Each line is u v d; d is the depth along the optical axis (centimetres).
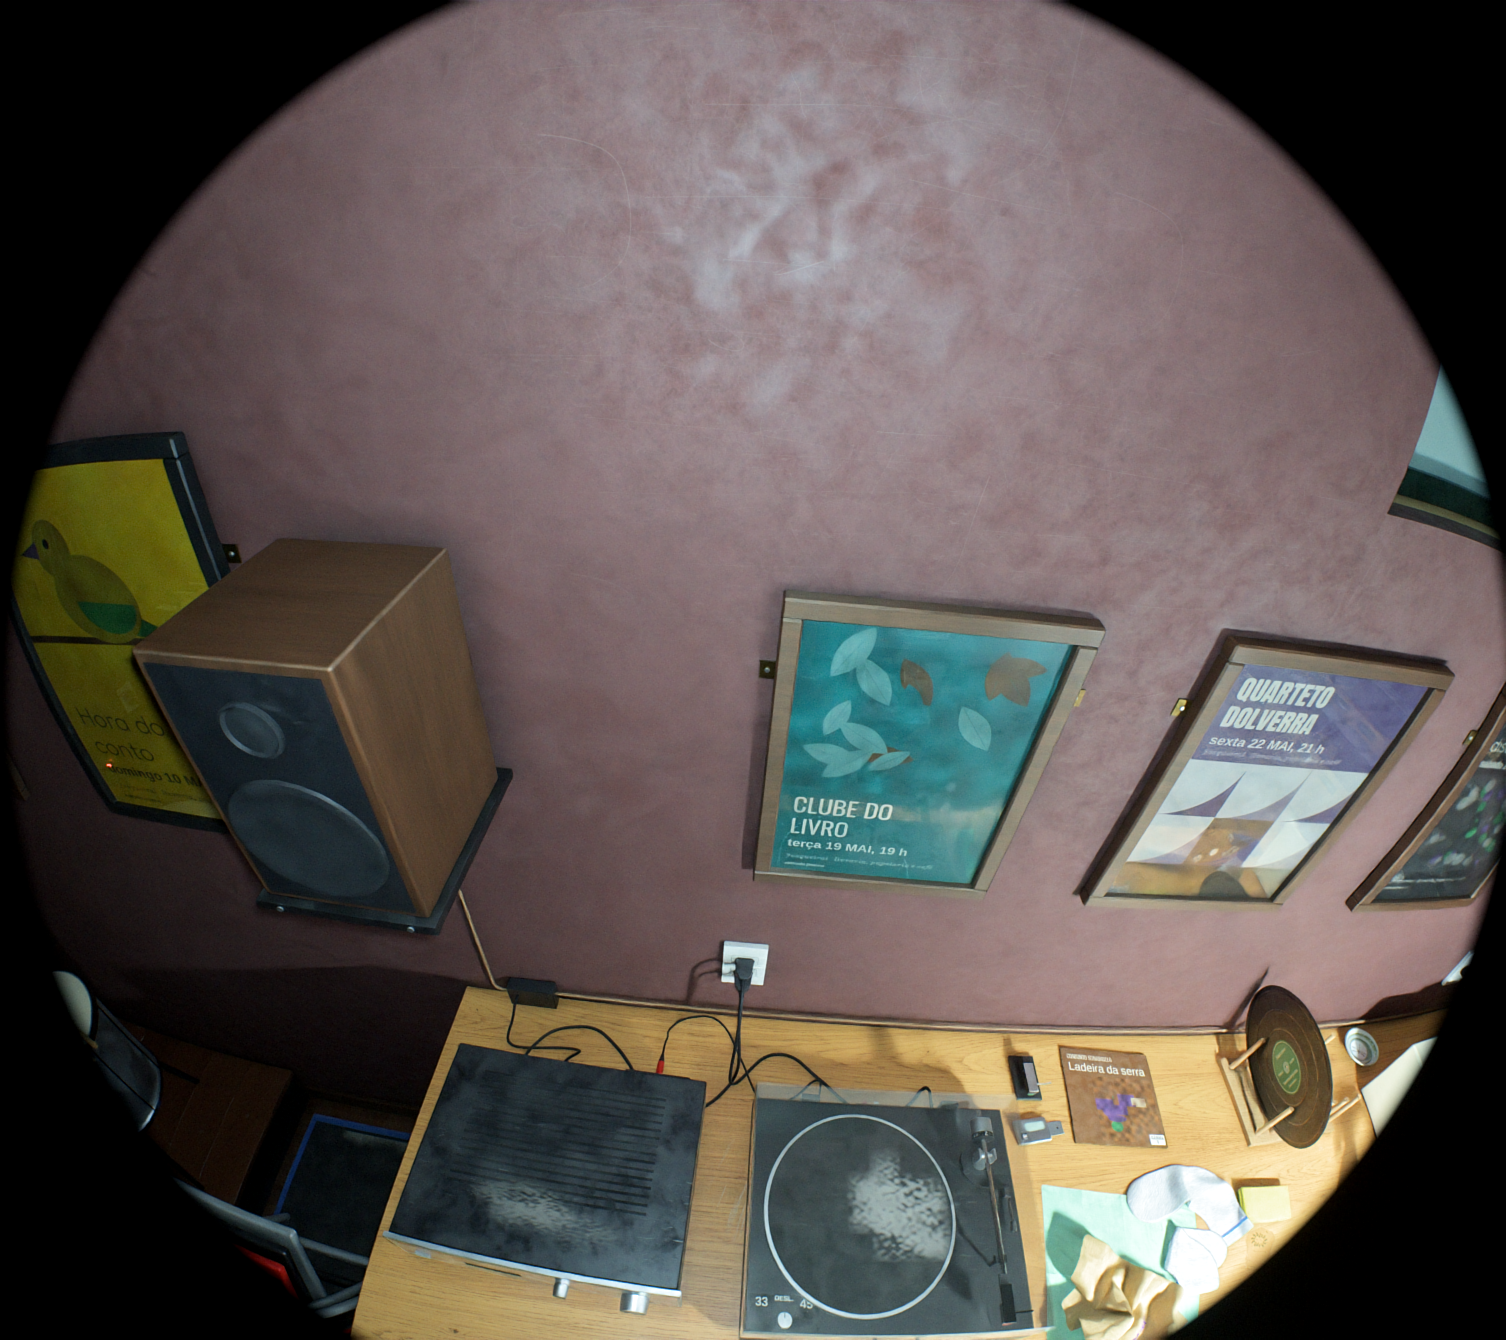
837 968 112.8
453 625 68.7
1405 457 55.5
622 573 69.0
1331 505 59.5
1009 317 52.5
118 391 57.6
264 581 58.1
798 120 44.9
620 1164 92.1
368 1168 149.5
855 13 40.0
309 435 61.0
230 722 51.9
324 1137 153.6
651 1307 85.8
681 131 45.6
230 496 65.1
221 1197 133.5
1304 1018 98.9
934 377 55.9
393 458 62.4
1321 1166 100.7
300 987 132.7
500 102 44.3
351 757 54.0
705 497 63.6
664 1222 86.3
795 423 59.0
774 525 64.9
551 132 45.8
